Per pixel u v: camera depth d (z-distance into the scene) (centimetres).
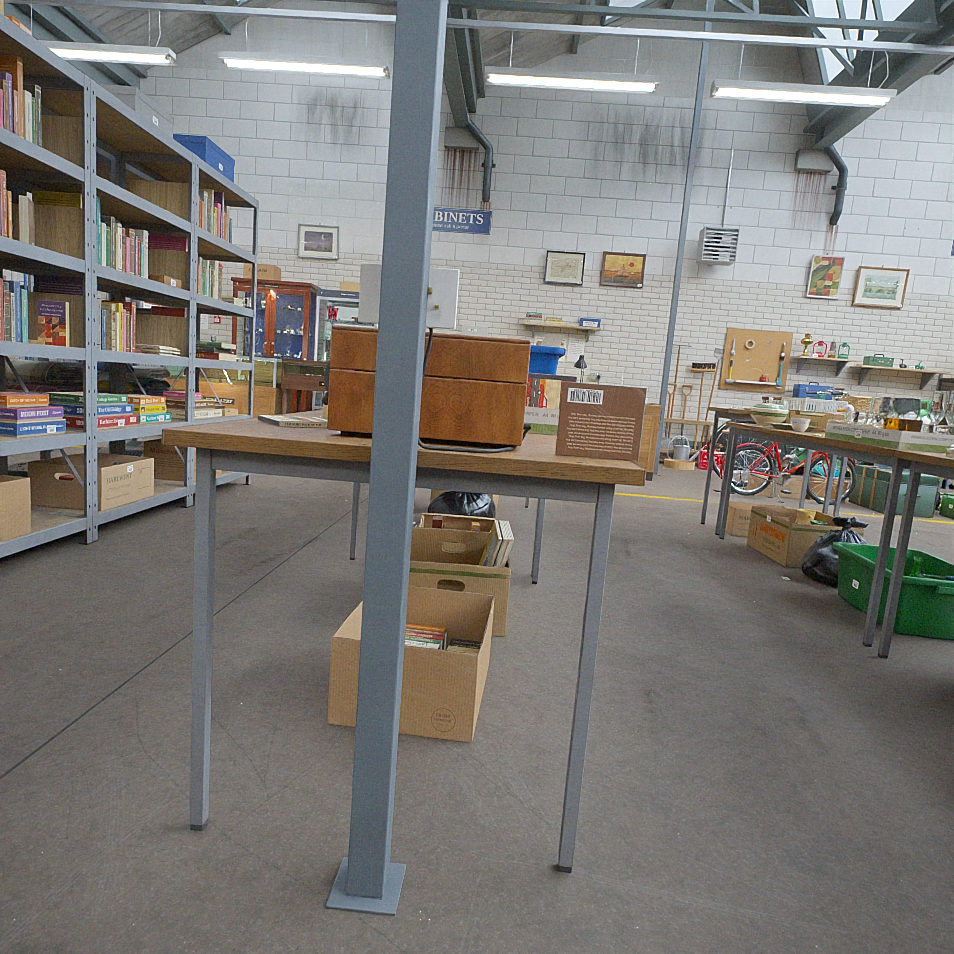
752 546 396.9
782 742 168.7
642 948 102.3
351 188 874.5
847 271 852.9
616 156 849.8
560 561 329.5
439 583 274.3
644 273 868.0
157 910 102.1
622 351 883.7
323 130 866.3
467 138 846.7
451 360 113.5
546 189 860.4
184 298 359.5
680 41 826.3
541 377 167.5
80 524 287.5
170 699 165.7
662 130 842.2
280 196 881.3
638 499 547.9
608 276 868.5
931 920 112.7
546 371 240.3
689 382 884.1
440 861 117.3
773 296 862.6
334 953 97.0
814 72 796.3
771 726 176.7
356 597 252.3
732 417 414.8
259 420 137.4
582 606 263.1
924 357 862.2
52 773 133.1
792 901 114.5
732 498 597.5
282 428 123.4
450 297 98.9
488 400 114.1
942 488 834.8
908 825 138.5
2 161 263.7
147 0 753.7
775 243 853.2
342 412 115.9
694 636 239.6
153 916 100.9
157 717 156.9
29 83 268.6
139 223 362.9
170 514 362.8
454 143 848.5
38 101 251.4
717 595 292.9
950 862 127.9
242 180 881.3
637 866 120.0
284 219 885.3
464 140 847.3
